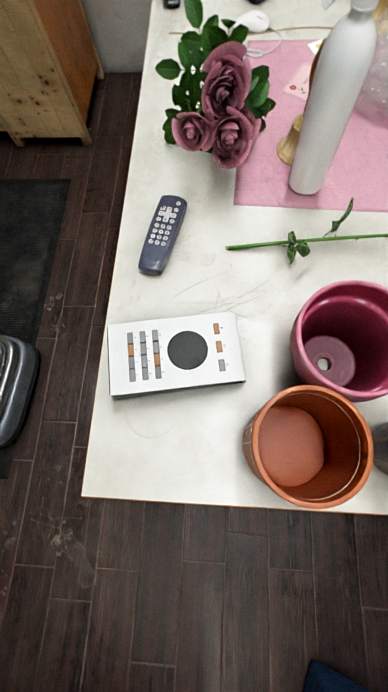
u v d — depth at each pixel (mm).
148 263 497
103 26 1737
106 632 1119
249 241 524
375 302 376
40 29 1295
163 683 1071
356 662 1059
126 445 441
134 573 1166
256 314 486
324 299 383
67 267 1559
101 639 1115
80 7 1629
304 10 680
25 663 1108
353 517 1181
